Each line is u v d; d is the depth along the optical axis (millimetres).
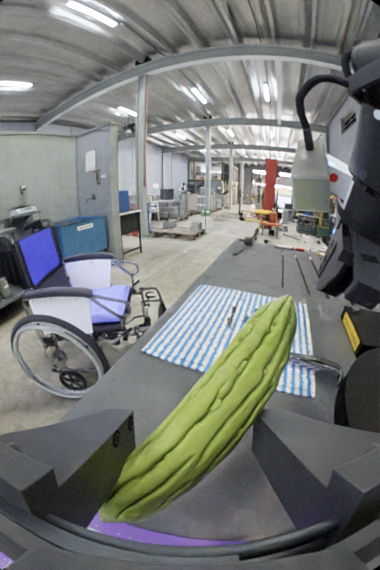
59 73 2516
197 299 434
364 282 93
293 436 57
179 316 376
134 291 1307
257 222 7358
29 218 2048
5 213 1742
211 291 467
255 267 622
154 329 344
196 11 1215
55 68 2106
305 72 2453
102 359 870
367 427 121
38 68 1932
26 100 3066
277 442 58
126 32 1700
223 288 481
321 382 223
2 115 2995
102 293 1121
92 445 52
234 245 865
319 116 4933
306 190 101
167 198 9142
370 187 87
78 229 2263
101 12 916
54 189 2335
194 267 2915
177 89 4390
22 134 1543
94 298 800
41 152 1926
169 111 6567
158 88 4493
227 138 10018
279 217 2848
